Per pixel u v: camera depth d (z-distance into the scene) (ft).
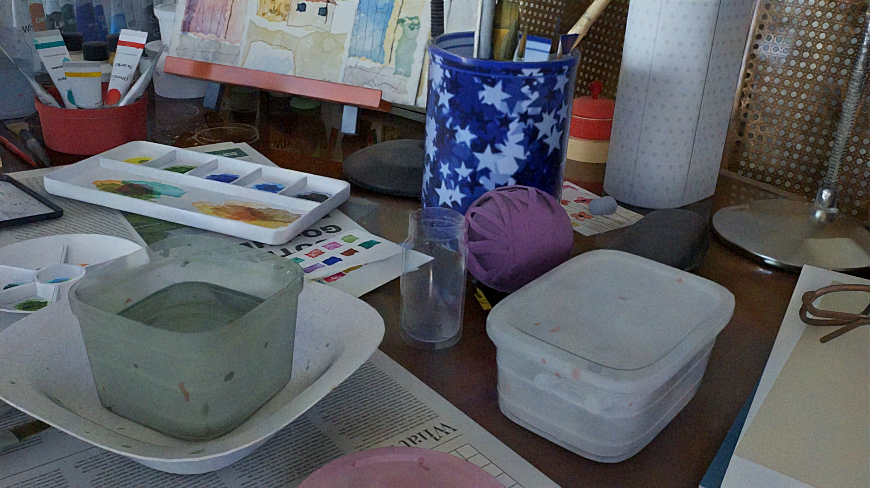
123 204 2.512
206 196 2.657
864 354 1.913
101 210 2.548
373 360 1.875
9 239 2.312
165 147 2.948
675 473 1.590
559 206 2.143
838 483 1.501
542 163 2.313
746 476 1.506
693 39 2.585
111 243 2.212
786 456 1.562
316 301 1.838
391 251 2.359
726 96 2.778
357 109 3.320
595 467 1.593
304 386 1.723
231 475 1.509
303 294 1.859
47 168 2.850
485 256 2.102
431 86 2.328
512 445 1.640
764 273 2.410
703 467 1.610
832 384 1.792
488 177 2.295
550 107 2.252
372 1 3.260
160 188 2.691
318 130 3.407
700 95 2.681
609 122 3.185
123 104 3.056
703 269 2.412
